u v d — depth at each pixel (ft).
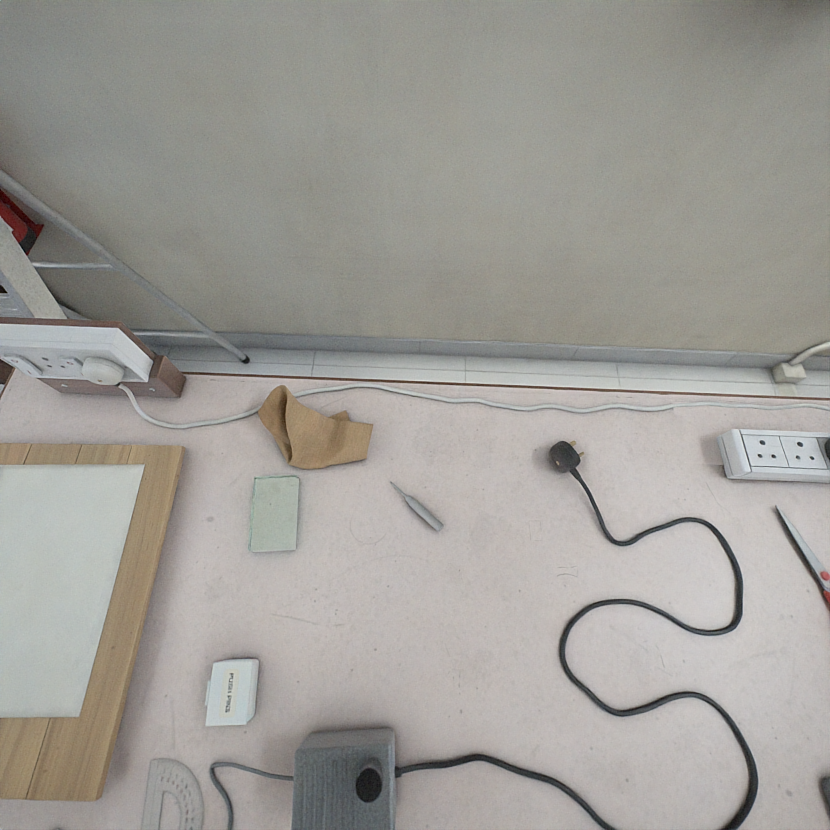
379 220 3.771
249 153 3.246
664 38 2.470
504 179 3.344
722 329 4.922
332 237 3.974
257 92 2.845
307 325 5.277
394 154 3.201
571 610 1.811
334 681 1.708
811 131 2.898
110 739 1.569
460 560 1.900
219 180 3.471
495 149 3.126
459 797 1.553
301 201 3.624
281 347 5.706
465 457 2.100
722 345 5.209
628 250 3.928
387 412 2.203
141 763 1.600
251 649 1.757
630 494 2.016
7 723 1.591
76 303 5.084
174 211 3.777
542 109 2.855
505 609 1.815
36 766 1.537
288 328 5.355
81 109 3.004
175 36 2.579
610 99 2.777
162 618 1.807
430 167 3.284
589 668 1.720
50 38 2.624
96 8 2.476
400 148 3.156
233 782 1.575
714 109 2.800
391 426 2.170
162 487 1.965
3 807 1.549
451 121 2.958
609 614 1.803
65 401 2.241
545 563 1.891
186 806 1.547
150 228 3.968
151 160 3.335
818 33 2.417
